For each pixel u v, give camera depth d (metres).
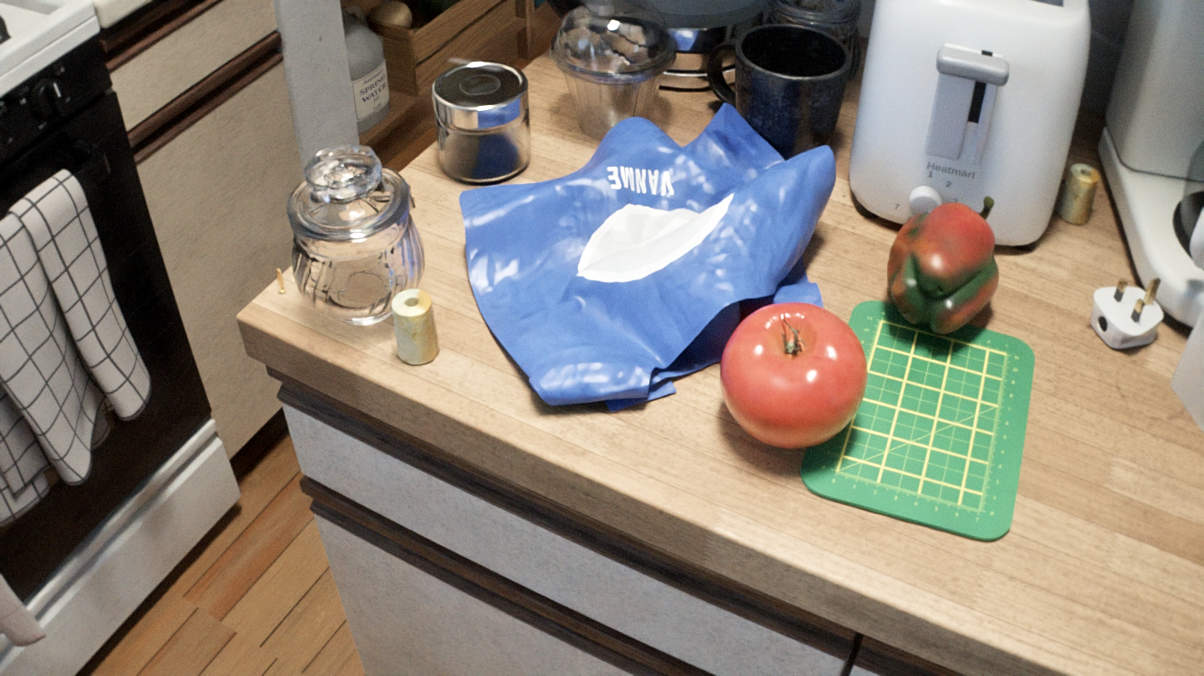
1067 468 0.643
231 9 1.374
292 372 0.761
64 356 1.191
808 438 0.620
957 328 0.699
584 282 0.741
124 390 1.249
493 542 0.800
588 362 0.682
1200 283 0.706
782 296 0.725
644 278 0.717
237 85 1.440
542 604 0.813
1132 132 0.788
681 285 0.701
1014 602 0.575
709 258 0.700
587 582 0.767
